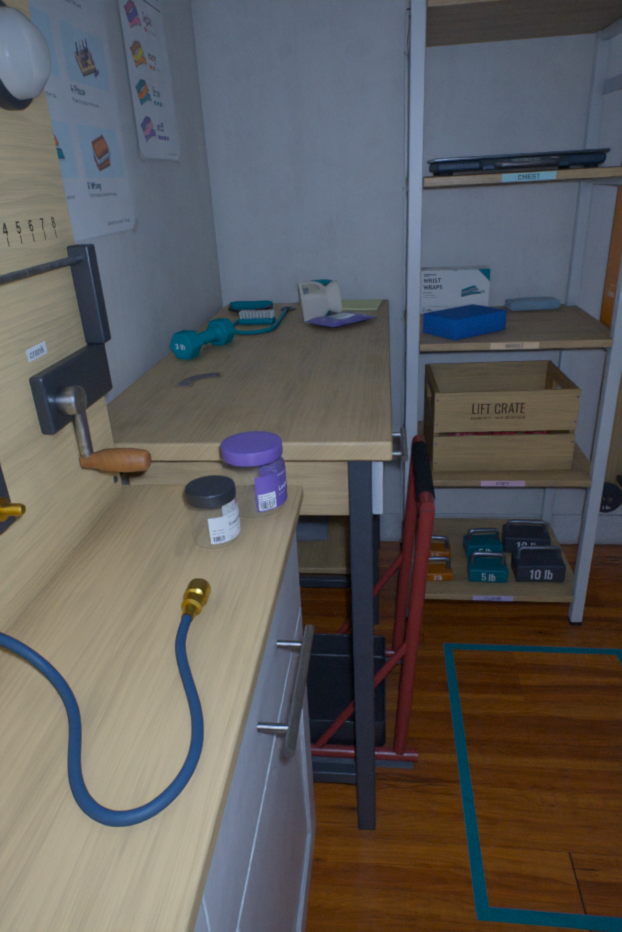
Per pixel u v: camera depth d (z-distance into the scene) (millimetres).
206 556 735
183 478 1017
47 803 448
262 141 1773
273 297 1952
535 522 1945
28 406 661
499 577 1816
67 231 742
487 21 1378
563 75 1629
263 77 1707
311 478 991
